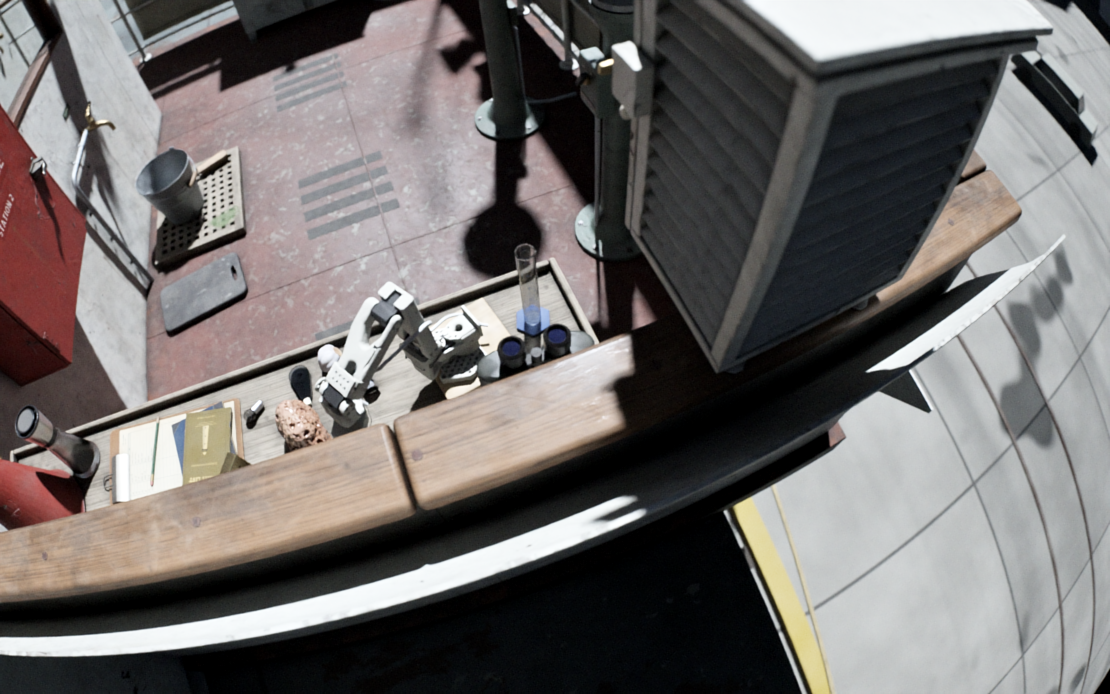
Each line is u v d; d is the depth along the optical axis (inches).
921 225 21.44
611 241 84.64
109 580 24.53
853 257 21.13
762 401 34.85
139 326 88.58
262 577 34.58
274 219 99.75
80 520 26.58
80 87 85.69
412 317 32.44
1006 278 28.30
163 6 139.99
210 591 34.89
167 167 100.18
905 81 13.30
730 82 15.96
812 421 24.71
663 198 24.35
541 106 104.66
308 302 88.54
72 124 80.71
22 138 52.87
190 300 91.15
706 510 63.05
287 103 119.16
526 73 112.27
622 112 24.77
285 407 35.77
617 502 26.99
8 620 30.57
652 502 24.13
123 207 94.91
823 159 15.04
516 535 27.80
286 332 86.06
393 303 31.92
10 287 44.99
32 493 33.20
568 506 29.56
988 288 29.21
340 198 99.93
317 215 98.49
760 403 34.16
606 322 79.26
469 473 25.94
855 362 31.78
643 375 27.29
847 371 30.85
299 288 90.32
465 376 38.96
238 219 98.97
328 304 87.77
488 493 32.51
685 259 24.02
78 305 71.05
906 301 34.84
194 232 99.26
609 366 27.83
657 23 18.73
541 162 97.65
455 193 96.44
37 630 27.32
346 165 104.43
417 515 31.94
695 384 26.58
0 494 30.34
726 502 63.08
